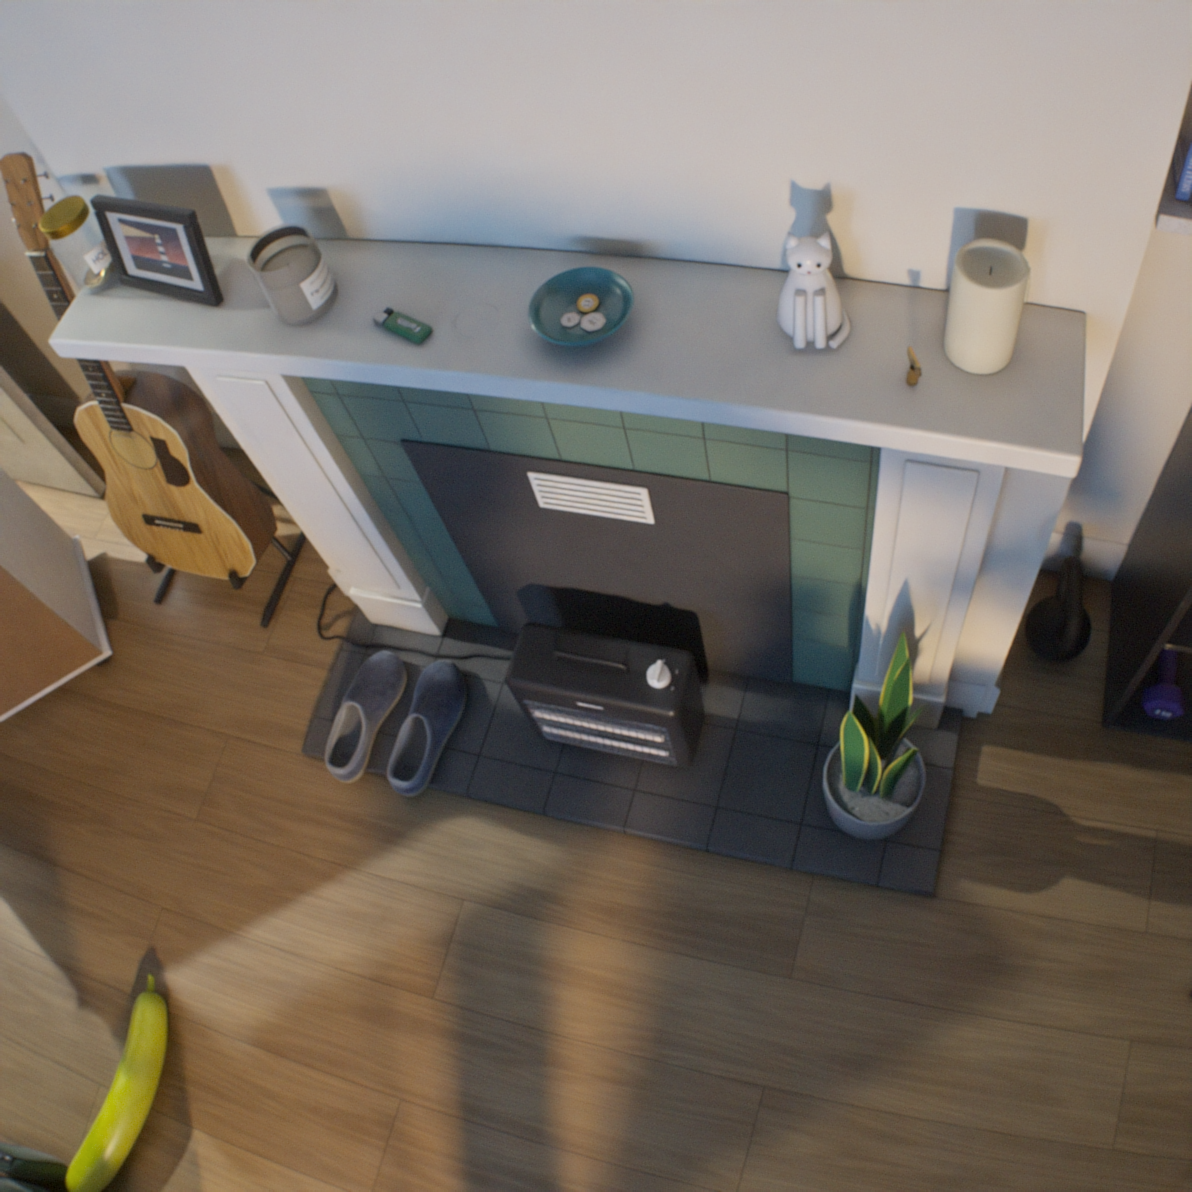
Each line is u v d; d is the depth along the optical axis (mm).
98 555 2444
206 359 1205
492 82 981
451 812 2008
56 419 2651
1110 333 1044
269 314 1201
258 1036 1848
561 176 1074
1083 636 1878
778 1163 1625
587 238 1148
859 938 1784
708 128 968
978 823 1843
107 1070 1848
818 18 827
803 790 1895
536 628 1819
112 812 2112
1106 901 1737
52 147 1201
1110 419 1641
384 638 2175
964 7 775
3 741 2238
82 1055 1868
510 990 1832
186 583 2359
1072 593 1798
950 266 1036
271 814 2059
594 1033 1775
